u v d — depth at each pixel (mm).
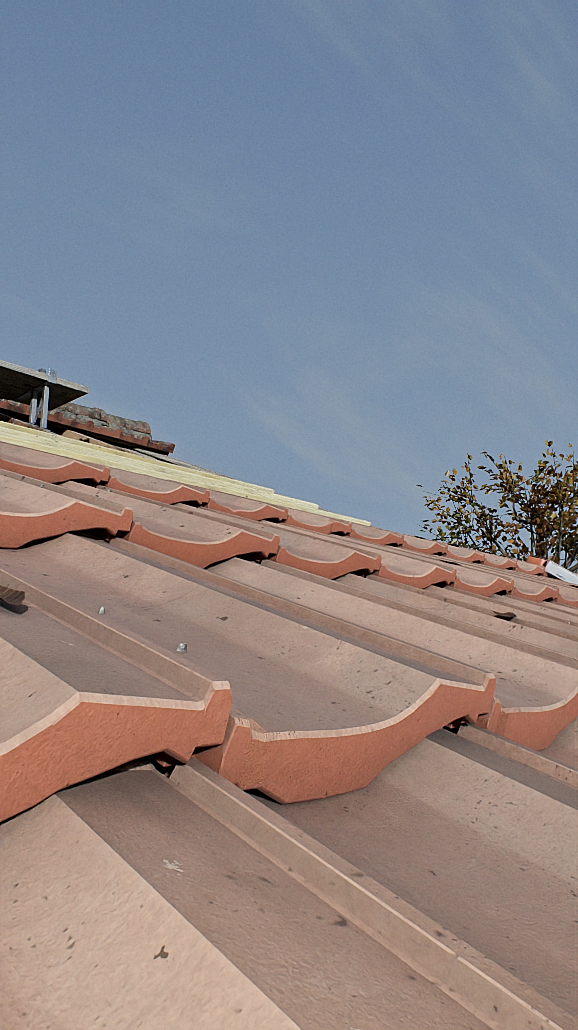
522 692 463
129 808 206
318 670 363
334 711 315
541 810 293
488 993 157
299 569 750
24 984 149
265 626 412
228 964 146
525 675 491
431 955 168
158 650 260
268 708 294
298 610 473
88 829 186
